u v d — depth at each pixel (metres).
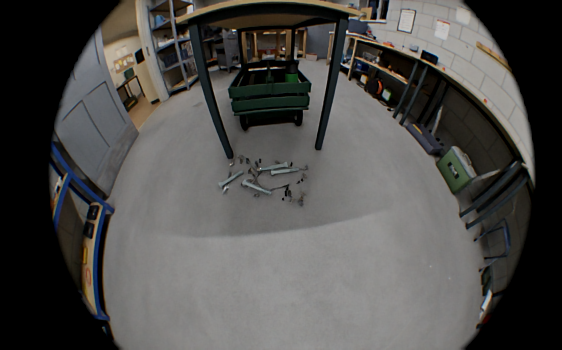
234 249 0.510
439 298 0.286
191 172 0.727
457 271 0.339
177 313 0.285
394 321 0.295
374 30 1.433
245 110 0.763
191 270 0.426
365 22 1.505
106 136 0.501
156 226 0.508
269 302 0.395
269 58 1.775
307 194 0.680
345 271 0.471
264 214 0.611
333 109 1.211
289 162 0.795
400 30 0.958
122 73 1.243
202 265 0.449
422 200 0.665
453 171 0.678
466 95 0.518
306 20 0.551
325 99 0.603
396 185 0.729
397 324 0.280
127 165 0.738
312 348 0.271
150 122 1.154
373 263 0.481
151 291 0.303
